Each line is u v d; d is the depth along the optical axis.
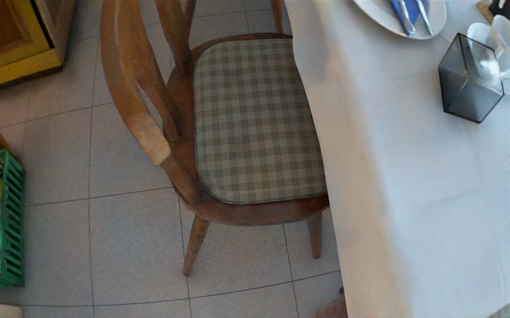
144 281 1.087
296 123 0.771
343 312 0.783
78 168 1.213
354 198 0.491
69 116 1.291
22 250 1.062
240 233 1.167
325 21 0.539
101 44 0.428
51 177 1.192
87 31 1.456
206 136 0.752
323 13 0.544
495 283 0.387
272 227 1.180
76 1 1.532
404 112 0.476
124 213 1.166
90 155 1.236
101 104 1.317
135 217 1.164
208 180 0.719
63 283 1.054
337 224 0.563
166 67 1.393
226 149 0.741
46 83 1.345
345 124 0.505
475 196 0.435
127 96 0.381
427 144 0.460
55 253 1.090
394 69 0.504
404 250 0.403
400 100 0.483
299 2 0.647
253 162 0.733
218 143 0.745
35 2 0.979
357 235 0.485
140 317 1.041
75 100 1.319
